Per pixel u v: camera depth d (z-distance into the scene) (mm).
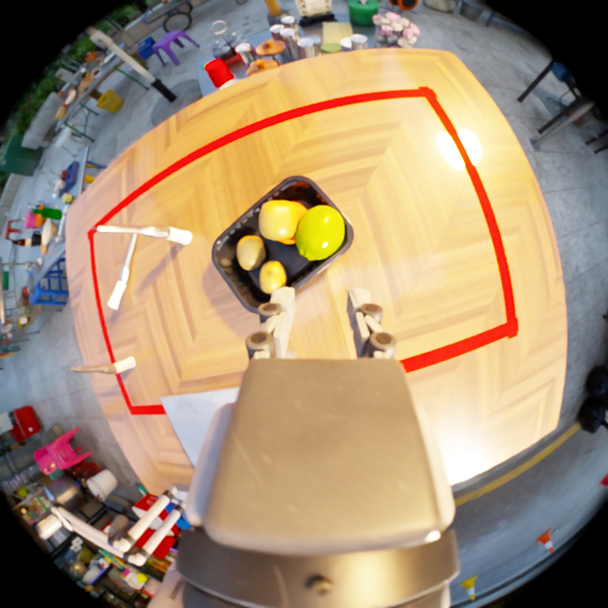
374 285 342
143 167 383
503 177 280
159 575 724
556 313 285
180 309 395
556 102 468
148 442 458
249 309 327
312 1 339
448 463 349
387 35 370
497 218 295
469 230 307
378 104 303
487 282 311
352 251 341
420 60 266
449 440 345
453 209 308
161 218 385
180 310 395
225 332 385
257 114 337
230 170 356
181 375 411
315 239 270
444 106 280
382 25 333
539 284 289
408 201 319
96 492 1422
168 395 420
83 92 706
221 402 388
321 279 353
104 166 919
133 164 387
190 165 366
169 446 445
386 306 342
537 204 271
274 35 415
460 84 260
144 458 473
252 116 338
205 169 362
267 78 323
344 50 462
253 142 344
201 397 394
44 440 1481
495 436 329
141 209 392
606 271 731
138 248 400
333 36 472
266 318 122
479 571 1146
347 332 355
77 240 440
